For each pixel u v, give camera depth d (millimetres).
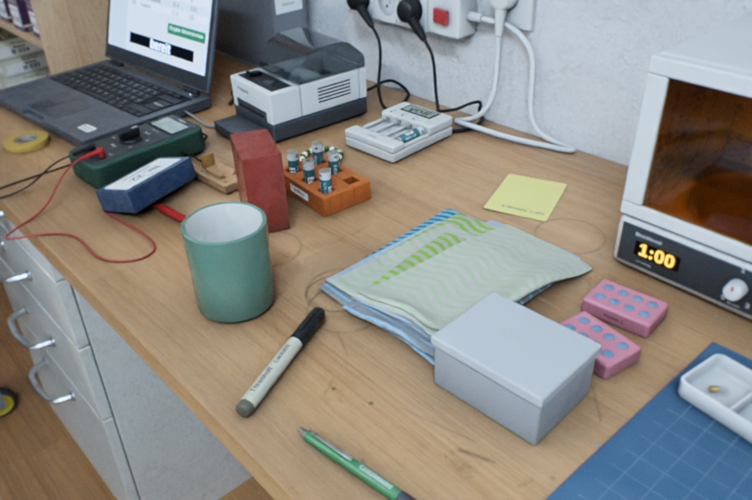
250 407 565
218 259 629
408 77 1175
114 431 1163
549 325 571
